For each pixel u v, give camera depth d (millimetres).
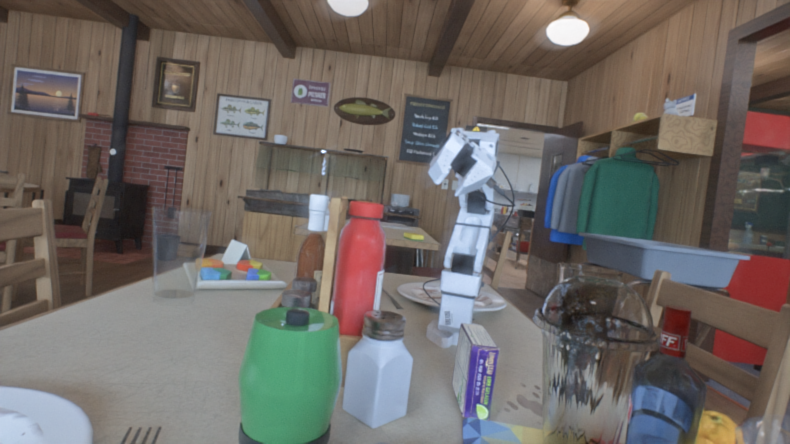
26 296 2907
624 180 3212
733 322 838
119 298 664
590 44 4179
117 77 4824
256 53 5272
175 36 5231
